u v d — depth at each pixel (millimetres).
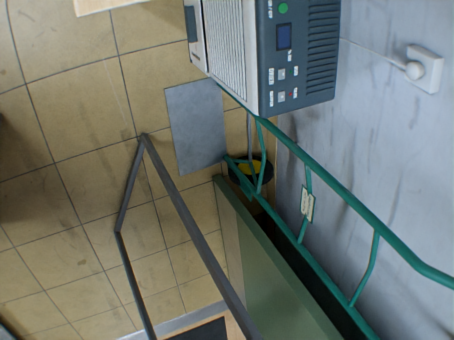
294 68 808
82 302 1726
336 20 777
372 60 870
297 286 1123
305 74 831
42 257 1460
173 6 1120
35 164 1219
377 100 907
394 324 1105
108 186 1413
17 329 1640
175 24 1161
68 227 1436
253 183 1475
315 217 1447
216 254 1947
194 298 2104
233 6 767
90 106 1197
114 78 1179
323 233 1423
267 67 777
